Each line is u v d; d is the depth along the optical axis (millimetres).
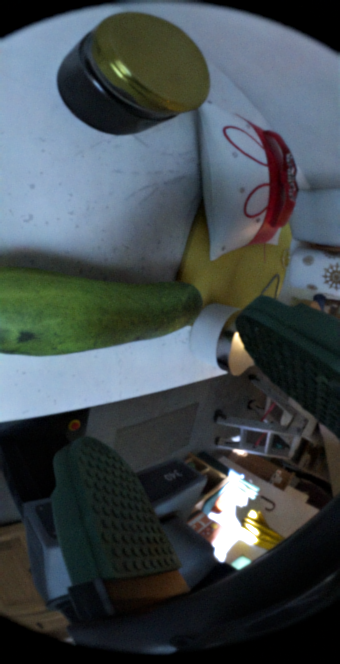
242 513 1739
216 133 153
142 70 80
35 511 235
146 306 151
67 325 110
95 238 155
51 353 116
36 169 116
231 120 151
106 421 1329
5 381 137
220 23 107
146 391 227
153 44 76
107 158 142
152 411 1576
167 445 1802
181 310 170
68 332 112
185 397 1789
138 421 1510
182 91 99
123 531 53
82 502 53
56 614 520
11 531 933
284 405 2085
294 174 178
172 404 1704
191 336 240
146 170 165
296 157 352
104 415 1308
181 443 1935
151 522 68
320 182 409
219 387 2111
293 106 221
